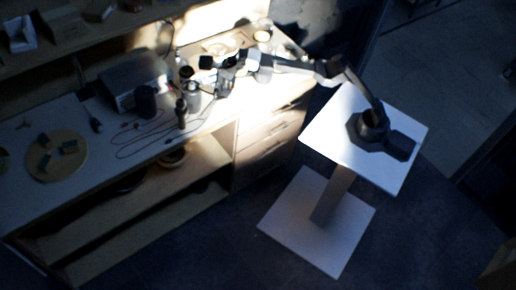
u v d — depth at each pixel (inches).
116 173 47.12
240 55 43.69
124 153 49.10
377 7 91.38
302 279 76.38
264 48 66.98
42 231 55.18
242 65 44.27
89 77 54.36
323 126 58.16
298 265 78.07
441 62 132.48
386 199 92.14
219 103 57.30
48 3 40.30
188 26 61.14
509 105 125.61
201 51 63.69
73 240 55.46
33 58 37.85
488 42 149.57
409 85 120.52
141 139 50.92
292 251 79.74
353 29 99.86
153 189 63.53
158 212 75.61
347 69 46.21
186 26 60.83
